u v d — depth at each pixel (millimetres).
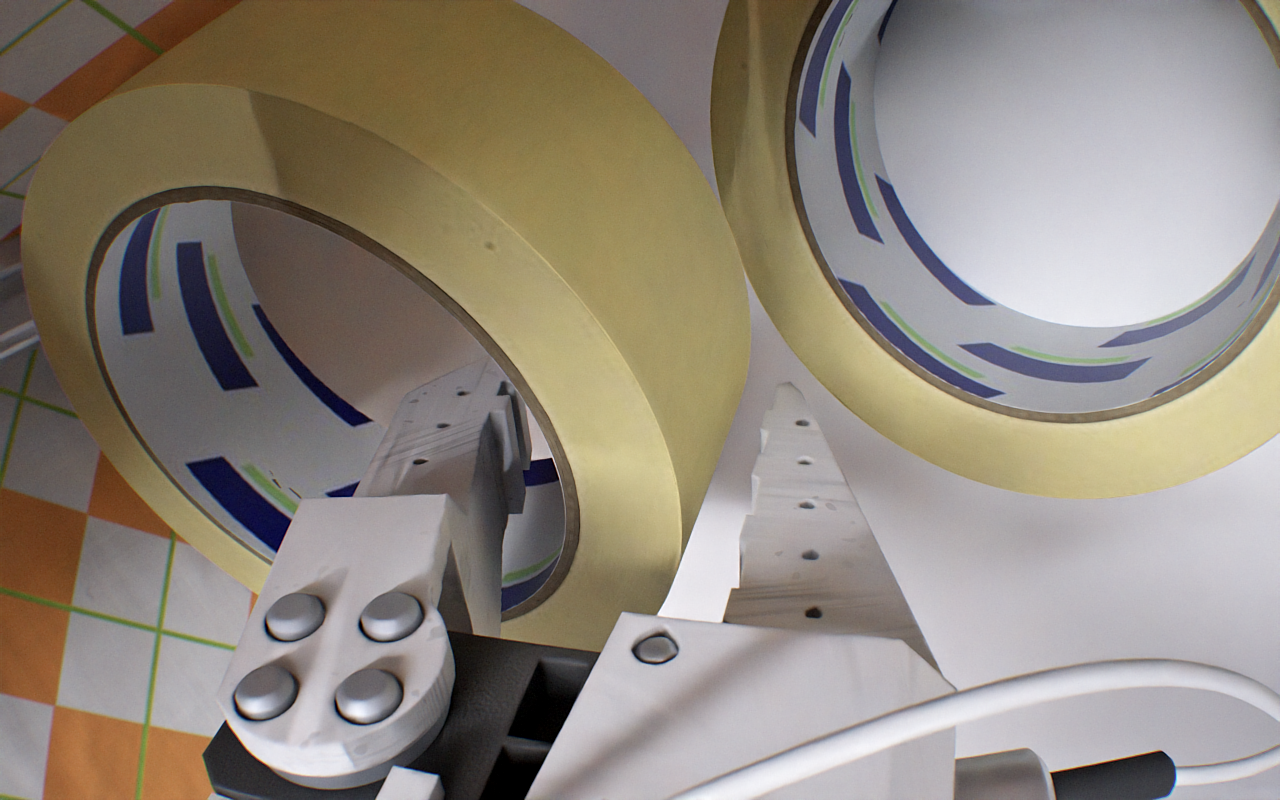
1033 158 169
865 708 84
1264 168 146
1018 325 178
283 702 83
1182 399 137
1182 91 149
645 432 114
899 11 171
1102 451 148
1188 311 161
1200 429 137
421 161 98
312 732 81
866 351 164
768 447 134
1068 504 194
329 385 313
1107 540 192
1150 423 141
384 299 280
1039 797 88
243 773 86
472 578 119
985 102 170
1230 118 147
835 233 165
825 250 161
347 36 108
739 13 150
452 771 86
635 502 122
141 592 303
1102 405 146
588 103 118
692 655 91
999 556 208
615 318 108
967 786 90
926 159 181
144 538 310
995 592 212
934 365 161
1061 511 195
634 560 130
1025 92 165
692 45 196
